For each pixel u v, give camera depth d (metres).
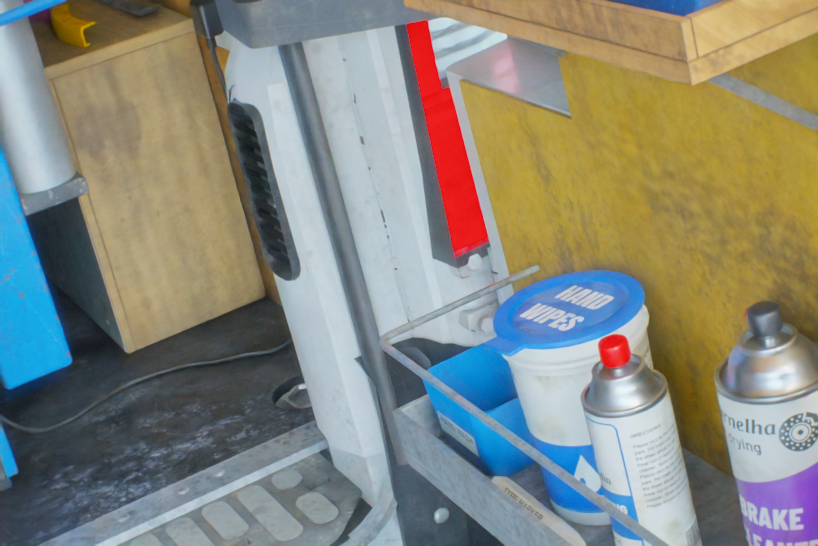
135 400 1.907
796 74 0.838
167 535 1.633
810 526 0.891
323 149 1.414
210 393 1.884
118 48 1.902
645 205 1.044
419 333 1.535
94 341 2.083
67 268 2.158
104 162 1.937
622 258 1.105
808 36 0.816
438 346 1.523
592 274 1.087
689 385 1.090
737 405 0.873
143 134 1.952
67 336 2.114
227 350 1.979
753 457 0.883
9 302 1.734
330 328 1.522
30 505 1.732
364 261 1.496
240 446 1.756
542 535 1.027
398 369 1.532
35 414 1.927
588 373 1.022
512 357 1.042
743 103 0.894
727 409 0.883
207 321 2.068
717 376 0.894
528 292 1.087
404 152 1.432
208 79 1.974
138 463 1.768
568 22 0.844
